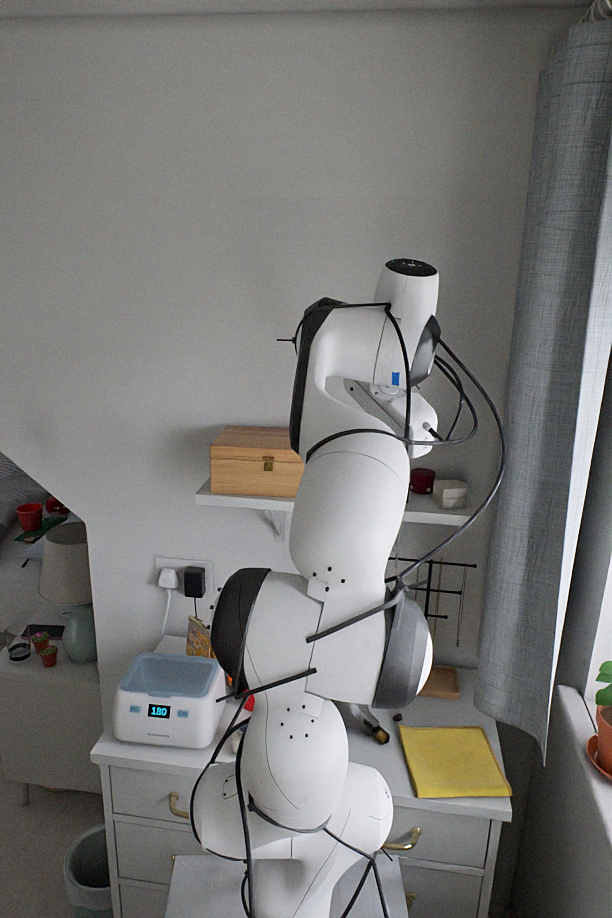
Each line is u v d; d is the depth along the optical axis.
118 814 1.315
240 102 1.261
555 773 1.423
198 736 1.252
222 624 0.604
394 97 1.219
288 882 0.816
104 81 1.286
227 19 1.221
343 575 0.583
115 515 1.582
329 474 0.613
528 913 1.566
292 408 0.717
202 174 1.312
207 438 1.485
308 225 1.312
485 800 1.176
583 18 1.002
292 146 1.271
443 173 1.246
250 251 1.344
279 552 1.547
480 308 1.311
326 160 1.270
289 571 1.558
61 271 1.417
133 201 1.348
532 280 1.070
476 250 1.279
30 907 1.826
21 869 1.936
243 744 0.642
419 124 1.227
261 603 0.604
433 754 1.271
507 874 1.740
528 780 1.639
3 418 1.547
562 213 0.959
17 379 1.511
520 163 1.222
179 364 1.441
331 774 0.600
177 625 1.653
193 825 0.779
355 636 0.584
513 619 1.146
